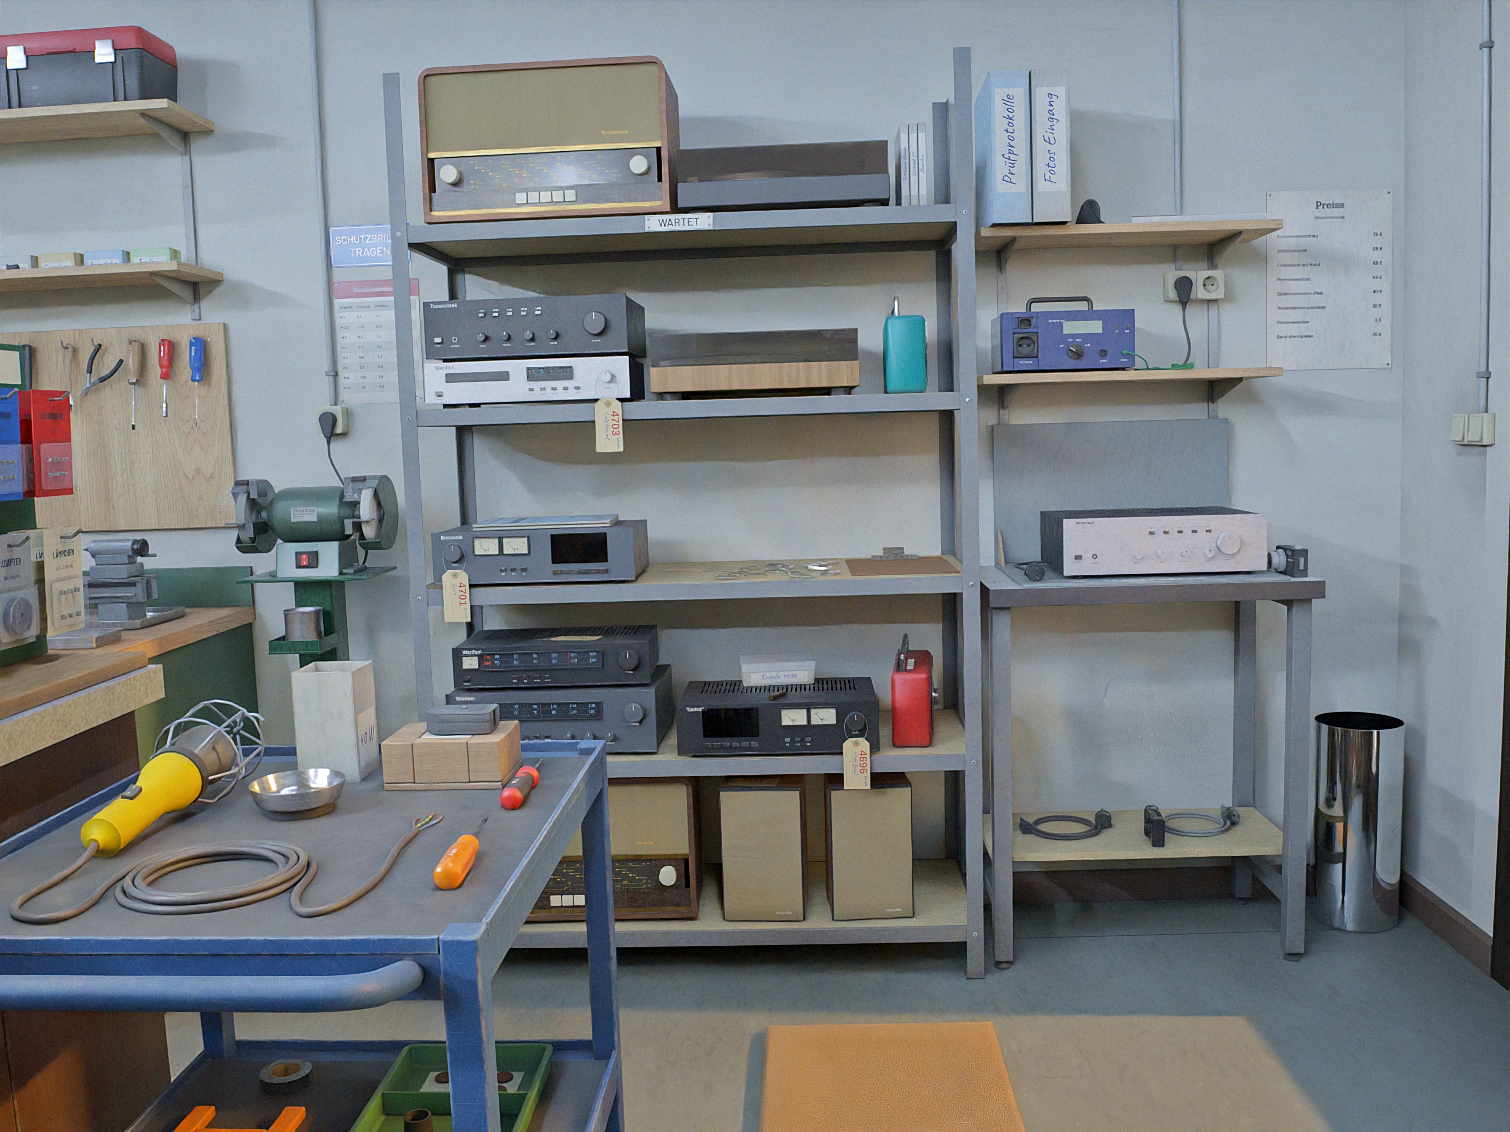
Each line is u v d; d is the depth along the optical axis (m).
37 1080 1.250
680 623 3.170
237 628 3.116
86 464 3.158
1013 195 2.735
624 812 2.823
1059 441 3.059
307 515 2.880
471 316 2.687
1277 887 2.853
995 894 2.799
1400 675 3.101
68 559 1.401
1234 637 3.102
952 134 3.021
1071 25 2.984
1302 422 3.063
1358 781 2.897
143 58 2.863
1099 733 3.162
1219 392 3.003
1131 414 3.076
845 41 3.006
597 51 3.029
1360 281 3.020
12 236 3.125
